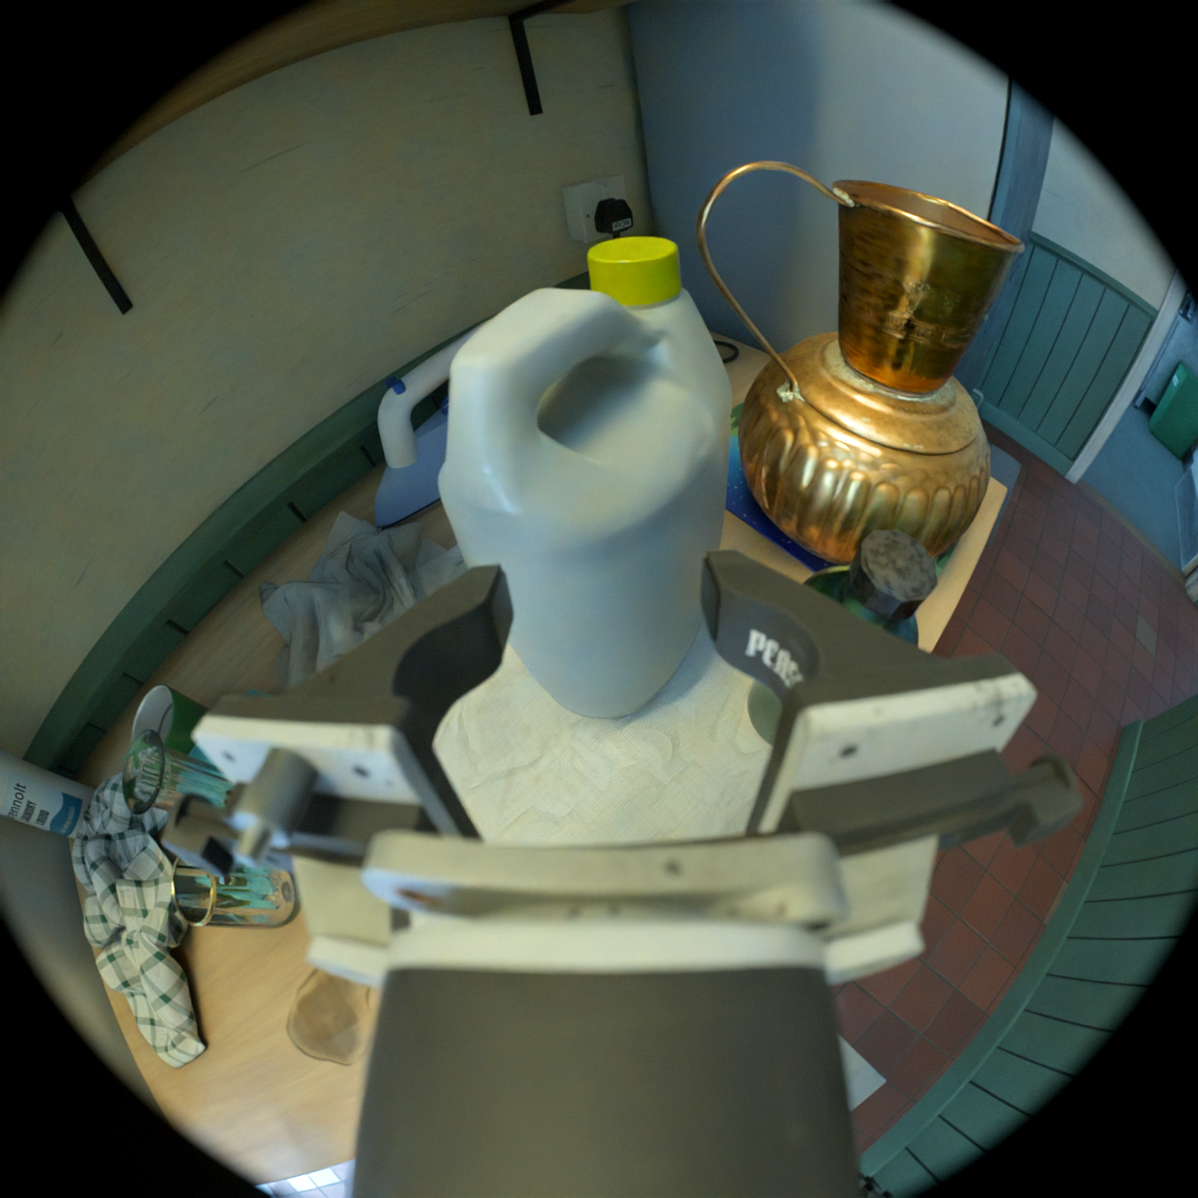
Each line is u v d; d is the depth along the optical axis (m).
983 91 0.125
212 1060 0.198
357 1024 0.237
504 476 0.141
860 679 0.059
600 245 0.170
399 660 0.088
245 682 0.414
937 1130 0.402
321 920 0.051
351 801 0.063
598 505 0.155
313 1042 0.225
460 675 0.109
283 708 0.063
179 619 0.451
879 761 0.057
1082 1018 0.341
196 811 0.064
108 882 0.247
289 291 0.341
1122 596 1.114
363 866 0.058
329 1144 0.166
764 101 0.288
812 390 0.283
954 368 0.227
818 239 0.397
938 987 0.722
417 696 0.095
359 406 0.480
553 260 0.528
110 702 0.405
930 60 0.133
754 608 0.098
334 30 0.128
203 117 0.145
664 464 0.165
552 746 0.342
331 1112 0.188
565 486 0.150
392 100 0.252
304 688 0.081
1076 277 0.845
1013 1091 0.335
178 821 0.061
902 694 0.055
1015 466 1.502
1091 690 0.994
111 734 0.406
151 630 0.412
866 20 0.133
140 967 0.207
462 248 0.438
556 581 0.173
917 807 0.053
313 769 0.059
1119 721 0.910
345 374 0.450
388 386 0.394
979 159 0.189
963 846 0.903
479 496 0.148
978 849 0.886
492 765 0.340
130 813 0.310
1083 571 1.208
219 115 0.155
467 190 0.385
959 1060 0.567
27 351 0.154
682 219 0.507
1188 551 1.024
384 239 0.371
